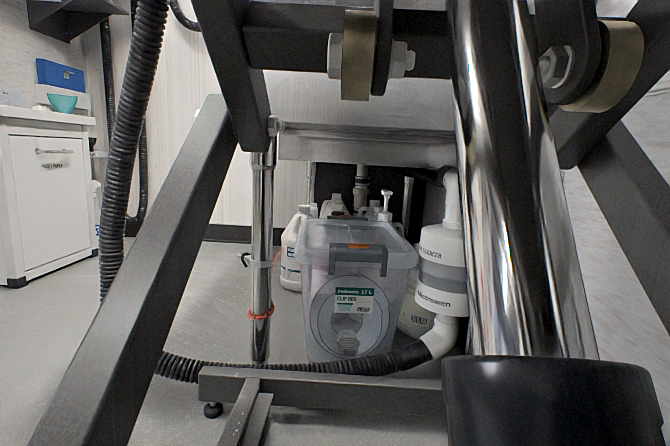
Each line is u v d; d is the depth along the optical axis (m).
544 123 0.110
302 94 0.622
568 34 0.153
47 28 1.454
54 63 1.450
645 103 0.485
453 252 0.719
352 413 0.687
